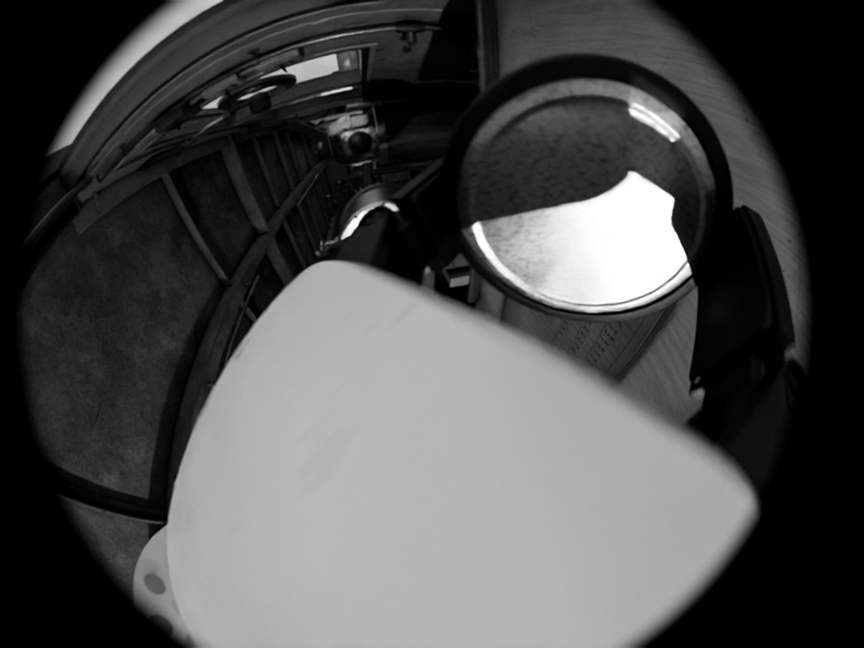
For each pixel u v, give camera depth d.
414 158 1.701
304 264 3.095
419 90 1.615
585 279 0.061
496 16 0.110
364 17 0.201
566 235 0.052
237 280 1.430
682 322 0.086
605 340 0.165
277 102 0.826
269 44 0.201
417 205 0.060
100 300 0.374
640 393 0.127
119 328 0.478
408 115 1.312
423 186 0.059
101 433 0.263
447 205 0.061
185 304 0.960
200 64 0.127
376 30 0.238
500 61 0.162
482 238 0.068
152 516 0.316
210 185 1.159
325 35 0.247
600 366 0.174
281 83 0.540
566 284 0.067
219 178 1.258
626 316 0.060
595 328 0.177
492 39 0.138
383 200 0.564
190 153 0.786
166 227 0.786
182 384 0.835
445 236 0.073
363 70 0.634
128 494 0.264
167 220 0.787
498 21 0.115
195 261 1.065
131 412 0.457
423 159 4.038
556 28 0.070
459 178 0.053
